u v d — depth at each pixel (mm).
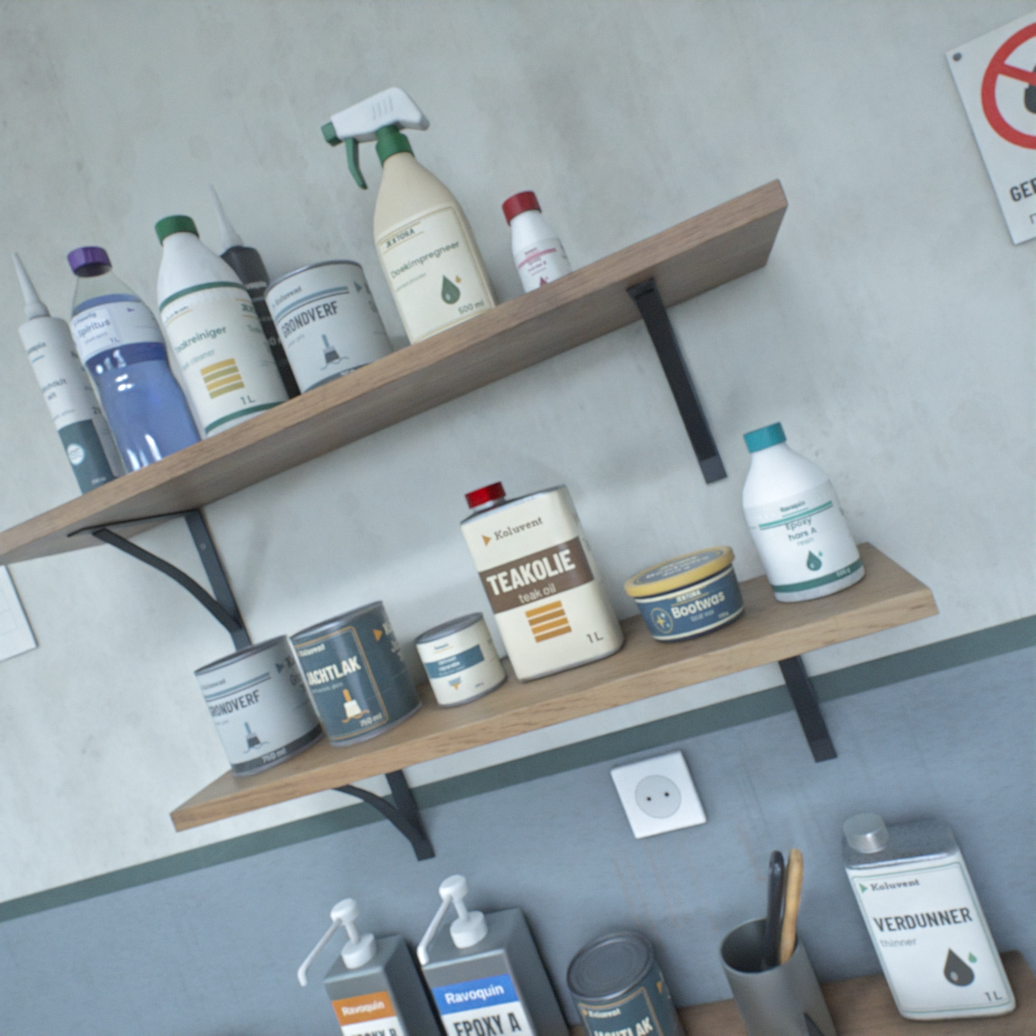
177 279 721
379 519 886
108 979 1061
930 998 716
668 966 860
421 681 896
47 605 1016
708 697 816
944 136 706
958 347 722
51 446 986
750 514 648
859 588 608
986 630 742
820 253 742
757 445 644
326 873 956
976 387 722
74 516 719
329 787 685
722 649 587
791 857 729
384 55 824
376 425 822
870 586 602
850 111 722
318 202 861
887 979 735
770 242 645
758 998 713
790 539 623
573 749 858
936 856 696
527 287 676
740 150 749
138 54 894
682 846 841
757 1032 725
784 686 795
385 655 743
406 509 876
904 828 748
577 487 825
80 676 1016
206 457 677
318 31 839
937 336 726
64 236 946
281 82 856
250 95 866
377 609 754
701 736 822
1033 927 762
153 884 1023
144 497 726
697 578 631
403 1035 852
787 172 741
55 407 807
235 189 884
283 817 963
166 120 895
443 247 671
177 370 929
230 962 1007
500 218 813
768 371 766
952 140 705
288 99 856
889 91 713
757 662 581
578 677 660
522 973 816
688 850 839
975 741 756
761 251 669
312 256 870
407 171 679
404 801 913
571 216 795
